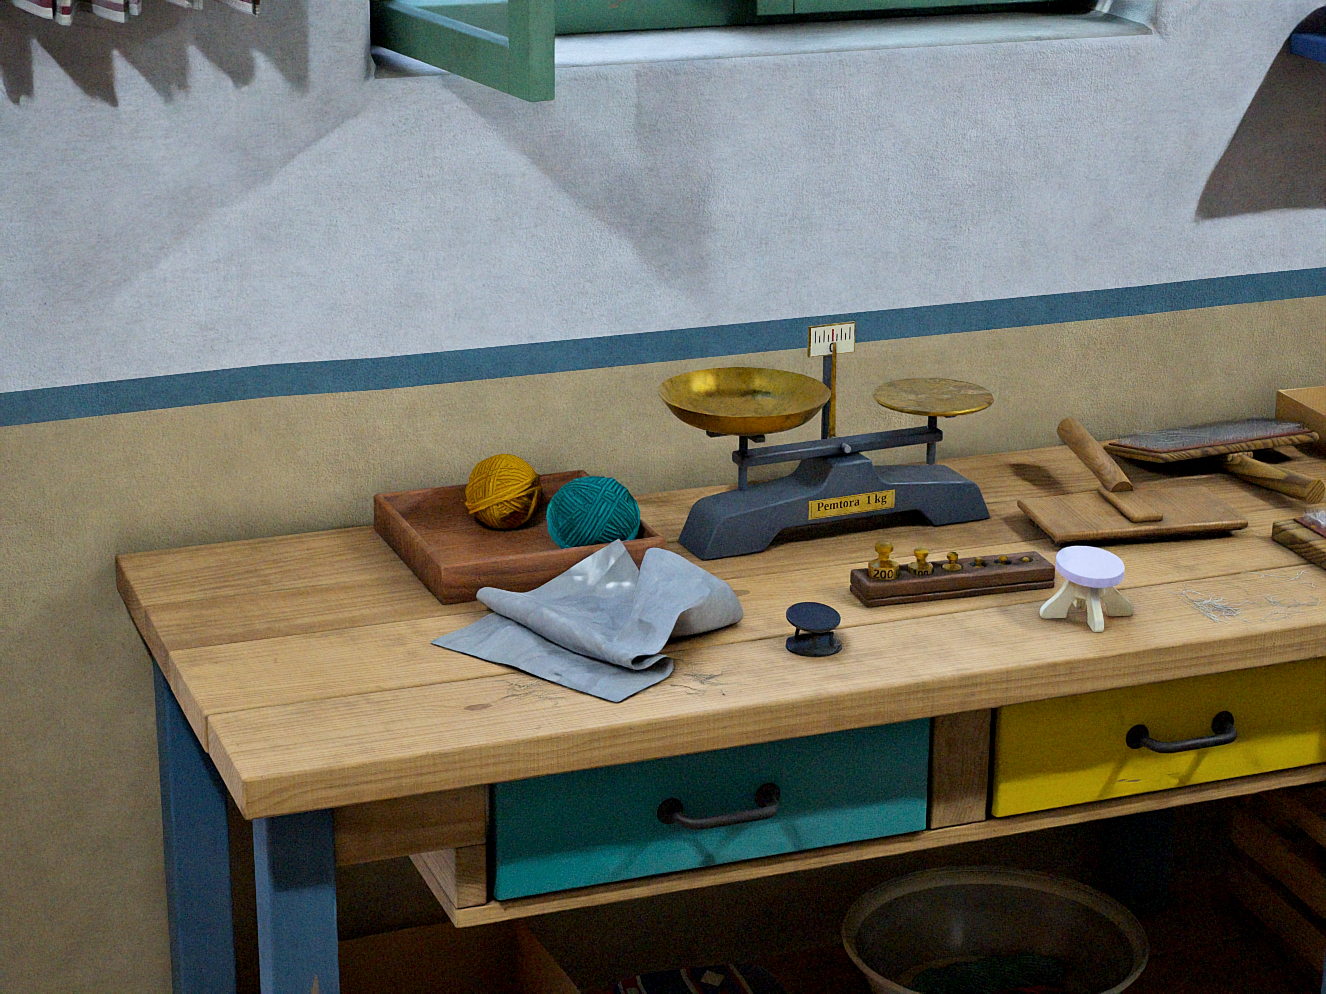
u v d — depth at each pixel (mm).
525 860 2445
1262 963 3187
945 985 3038
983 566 2709
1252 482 3015
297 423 2835
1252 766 2712
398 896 3047
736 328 2985
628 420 2971
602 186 2877
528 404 2922
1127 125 3083
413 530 2741
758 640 2577
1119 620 2632
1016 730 2595
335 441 2856
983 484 3020
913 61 2963
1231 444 3039
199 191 2723
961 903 3168
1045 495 2989
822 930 3271
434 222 2822
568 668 2487
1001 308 3097
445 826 2412
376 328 2835
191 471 2810
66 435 2750
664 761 2465
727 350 2989
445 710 2413
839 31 3031
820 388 2802
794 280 2992
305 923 2380
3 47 2610
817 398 2795
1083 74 3043
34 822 2864
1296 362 3266
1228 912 3308
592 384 2942
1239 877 3283
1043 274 3104
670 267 2933
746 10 3061
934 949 3156
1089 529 2814
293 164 2749
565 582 2684
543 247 2874
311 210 2771
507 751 2355
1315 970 3152
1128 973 2987
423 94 2776
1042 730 2606
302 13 2706
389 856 2401
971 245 3059
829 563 2777
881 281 3032
